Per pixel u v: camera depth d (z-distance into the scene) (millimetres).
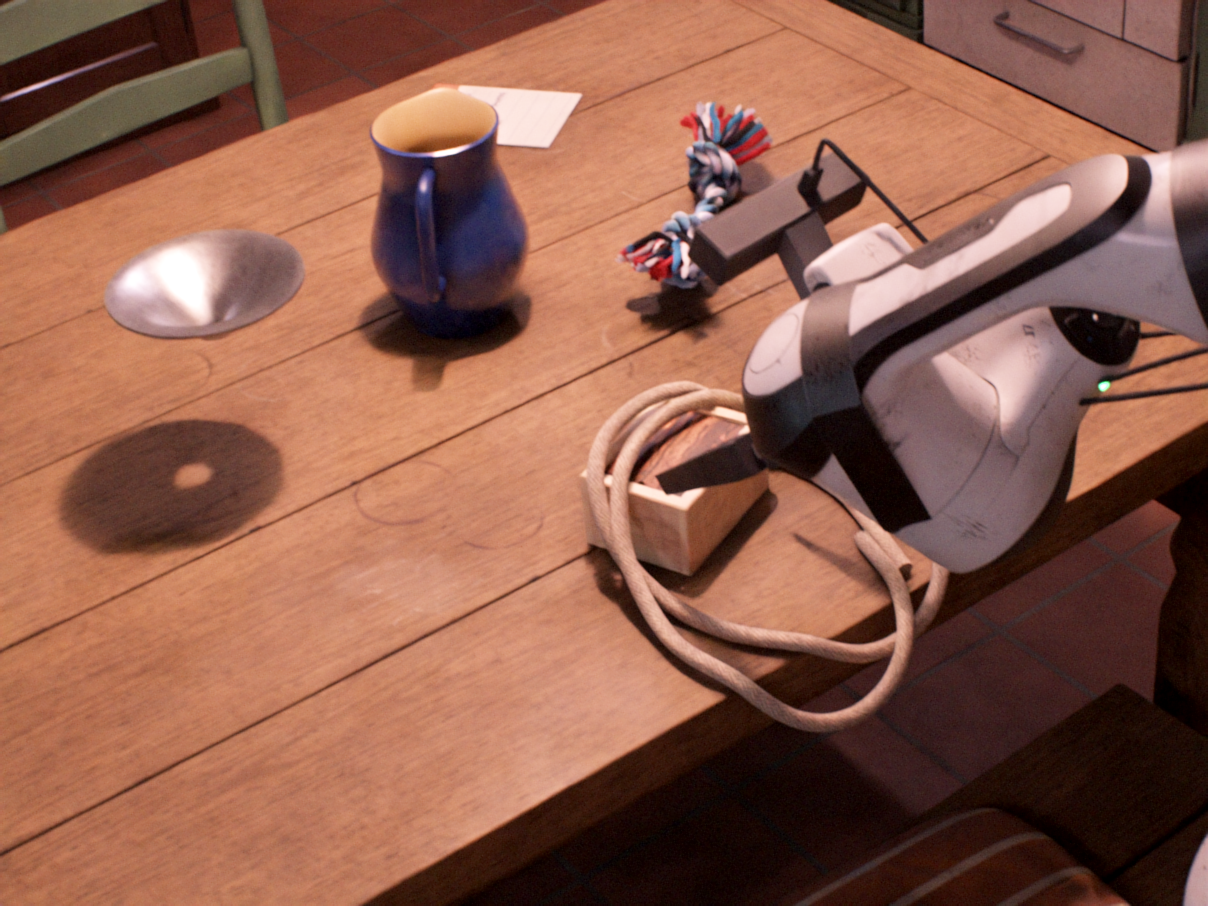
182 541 1600
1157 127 3333
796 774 2433
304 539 1591
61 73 3631
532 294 1834
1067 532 1577
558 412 1695
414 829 1350
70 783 1405
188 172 2052
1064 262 1046
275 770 1401
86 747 1431
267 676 1474
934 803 2381
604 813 1403
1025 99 2045
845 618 1477
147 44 3702
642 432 1535
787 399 1135
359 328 1816
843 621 1475
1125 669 2527
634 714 1418
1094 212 1035
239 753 1416
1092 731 1813
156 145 3749
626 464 1512
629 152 2019
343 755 1407
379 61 3943
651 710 1420
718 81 2119
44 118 3642
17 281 1916
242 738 1427
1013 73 3552
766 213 1319
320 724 1432
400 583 1543
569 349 1764
